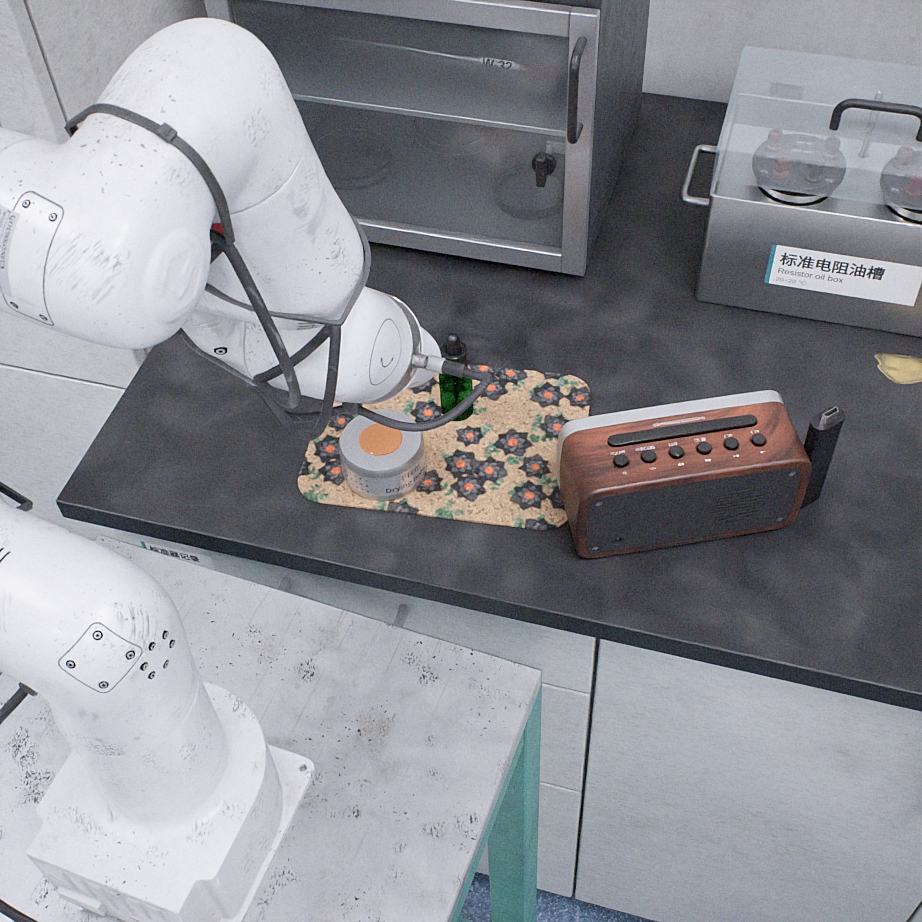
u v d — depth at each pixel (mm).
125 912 734
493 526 977
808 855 1202
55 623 579
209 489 1013
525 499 990
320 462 1024
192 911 709
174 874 704
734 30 1272
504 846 1053
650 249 1184
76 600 581
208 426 1059
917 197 1039
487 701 850
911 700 875
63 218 491
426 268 1179
